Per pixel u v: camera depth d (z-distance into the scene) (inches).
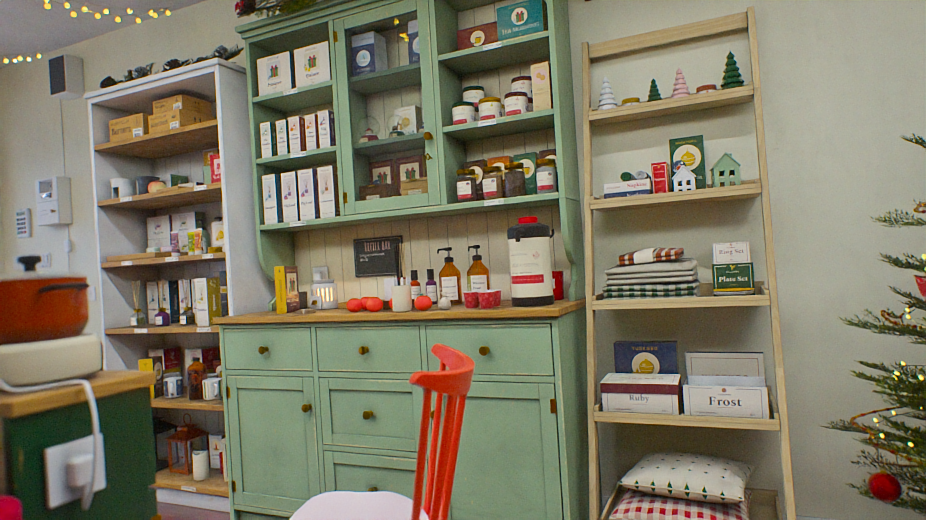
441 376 43.44
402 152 100.44
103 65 132.99
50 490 33.44
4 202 149.46
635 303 75.69
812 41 76.34
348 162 94.71
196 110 111.24
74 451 34.76
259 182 103.24
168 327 107.24
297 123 99.62
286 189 101.11
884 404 73.90
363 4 92.59
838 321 75.75
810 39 76.43
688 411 71.81
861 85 74.25
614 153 86.94
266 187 102.58
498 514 75.77
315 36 101.85
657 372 80.80
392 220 99.70
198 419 121.45
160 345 124.42
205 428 120.68
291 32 99.56
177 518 100.90
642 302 75.32
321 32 100.33
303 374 87.93
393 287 82.19
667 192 78.92
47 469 33.40
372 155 101.98
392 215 91.55
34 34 130.58
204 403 104.00
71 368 36.41
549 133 89.83
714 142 81.35
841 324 75.62
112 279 115.64
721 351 81.50
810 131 76.62
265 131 102.44
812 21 76.30
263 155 102.69
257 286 105.25
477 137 92.83
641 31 85.04
